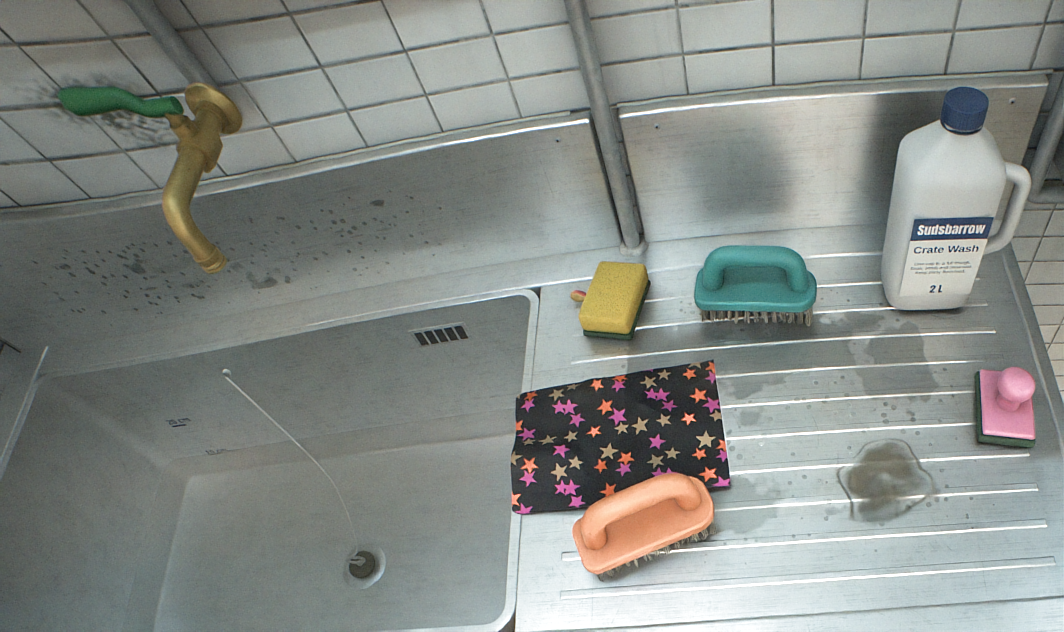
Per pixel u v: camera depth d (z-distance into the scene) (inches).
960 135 24.33
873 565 28.63
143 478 44.86
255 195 30.43
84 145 28.38
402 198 31.60
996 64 26.96
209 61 25.45
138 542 44.19
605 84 27.70
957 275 30.12
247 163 29.65
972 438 30.16
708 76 27.56
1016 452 29.60
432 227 33.52
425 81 26.89
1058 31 25.64
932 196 25.96
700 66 27.11
